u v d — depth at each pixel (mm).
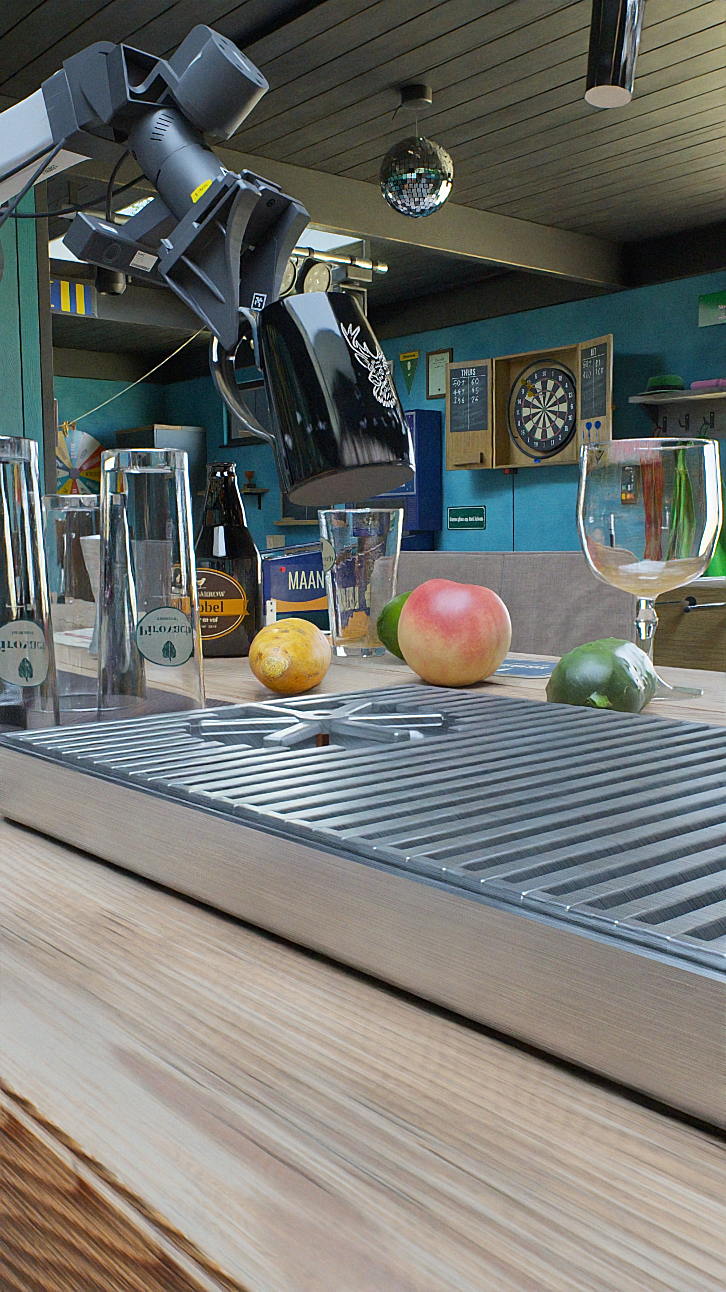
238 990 279
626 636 1816
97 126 1003
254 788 346
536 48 3499
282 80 3720
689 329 5732
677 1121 215
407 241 4960
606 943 221
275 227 953
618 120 4114
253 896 312
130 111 950
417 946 262
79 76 962
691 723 457
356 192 4768
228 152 4369
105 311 6633
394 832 300
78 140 985
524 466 6438
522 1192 192
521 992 238
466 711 492
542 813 318
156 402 9514
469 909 248
